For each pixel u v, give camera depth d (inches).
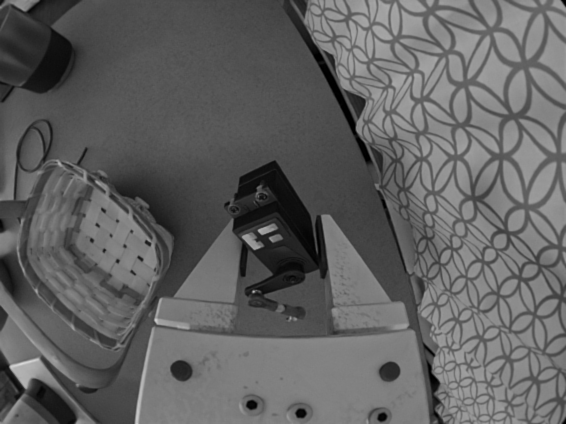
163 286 13.07
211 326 3.32
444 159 8.24
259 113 12.42
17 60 5.84
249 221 4.04
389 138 10.78
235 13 11.48
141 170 12.19
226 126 12.35
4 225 11.31
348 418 2.06
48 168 7.78
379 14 6.91
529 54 2.67
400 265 14.23
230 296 3.76
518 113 3.94
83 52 10.68
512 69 3.34
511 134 4.76
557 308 4.10
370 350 2.65
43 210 8.72
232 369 2.47
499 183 5.48
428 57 6.84
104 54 10.95
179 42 11.43
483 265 8.30
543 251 4.39
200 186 12.61
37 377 12.41
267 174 4.68
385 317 3.46
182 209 12.66
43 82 8.98
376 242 13.87
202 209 12.76
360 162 13.21
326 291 4.30
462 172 7.18
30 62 6.87
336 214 13.44
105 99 11.41
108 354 13.29
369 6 7.30
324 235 4.78
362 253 13.87
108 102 11.46
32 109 10.66
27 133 10.84
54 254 10.09
